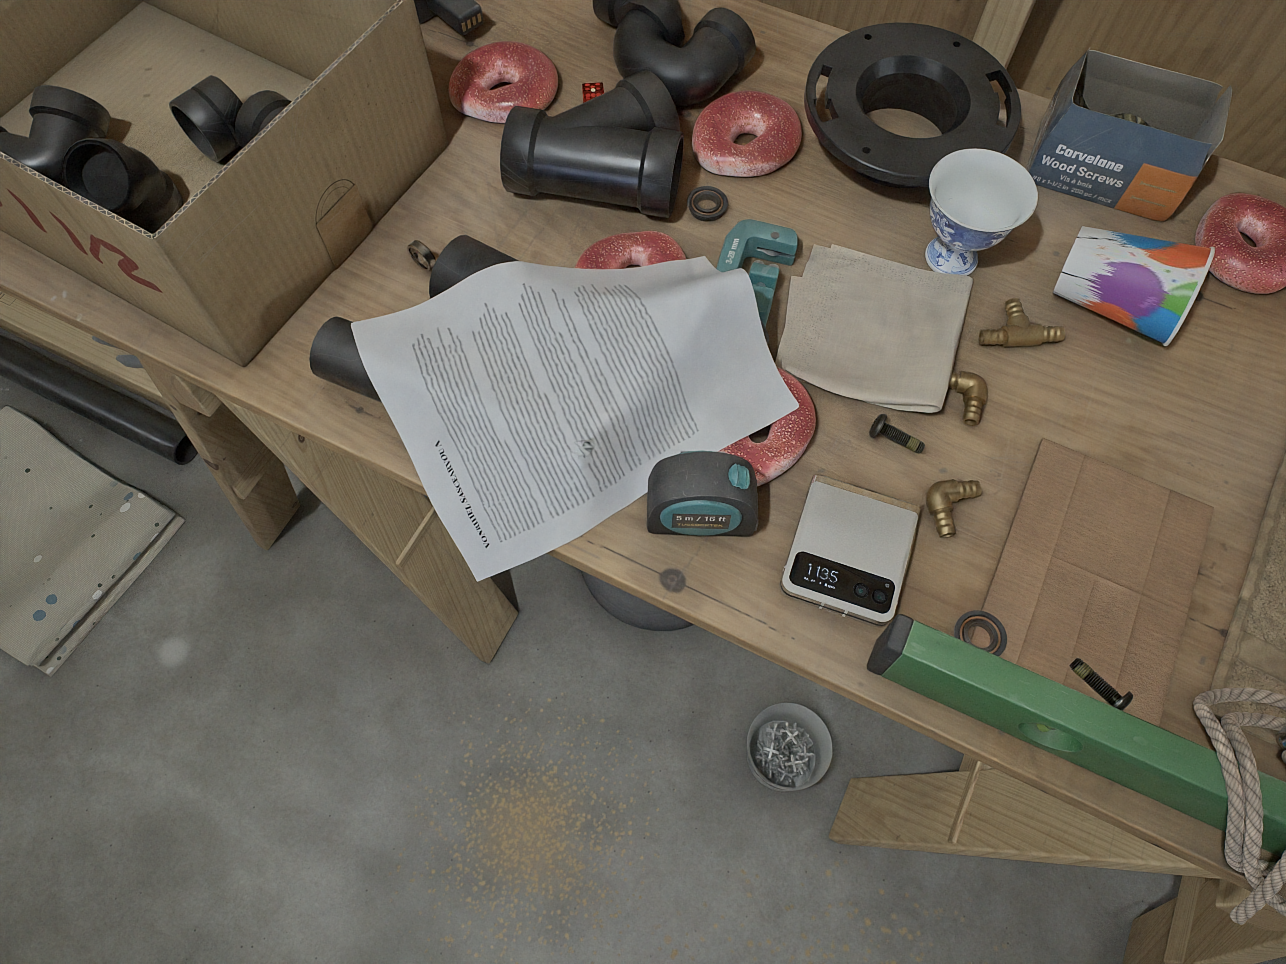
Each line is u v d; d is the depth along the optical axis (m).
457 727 1.346
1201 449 0.693
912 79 0.808
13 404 1.572
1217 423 0.703
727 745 1.338
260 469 1.218
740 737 1.343
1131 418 0.704
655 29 0.821
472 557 0.681
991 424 0.701
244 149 0.615
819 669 0.619
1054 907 1.249
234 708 1.355
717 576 0.647
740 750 1.335
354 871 1.261
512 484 0.657
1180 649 0.627
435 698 1.363
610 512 0.665
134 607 1.420
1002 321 0.742
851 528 0.645
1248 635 0.627
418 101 0.749
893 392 0.695
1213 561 0.654
